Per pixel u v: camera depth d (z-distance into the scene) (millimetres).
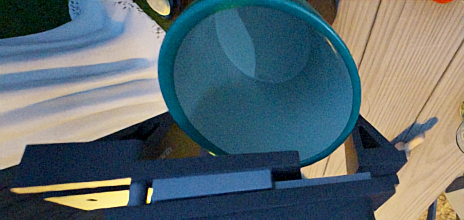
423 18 346
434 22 344
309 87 178
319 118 156
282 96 184
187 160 81
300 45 182
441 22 342
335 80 141
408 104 432
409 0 338
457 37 346
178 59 87
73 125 1303
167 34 76
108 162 75
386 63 401
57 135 1247
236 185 84
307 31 176
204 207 77
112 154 76
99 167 74
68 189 78
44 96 1162
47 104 1189
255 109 162
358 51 404
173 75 86
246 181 86
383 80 421
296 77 196
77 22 1398
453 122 425
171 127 101
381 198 105
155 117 105
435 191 535
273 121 162
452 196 1079
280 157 90
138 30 1417
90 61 1320
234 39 165
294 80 195
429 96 414
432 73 387
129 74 1432
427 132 454
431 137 457
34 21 1757
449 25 341
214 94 132
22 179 68
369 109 465
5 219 1661
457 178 1124
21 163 69
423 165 503
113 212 70
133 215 71
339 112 139
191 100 106
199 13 74
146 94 1497
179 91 94
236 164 85
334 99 146
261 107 167
